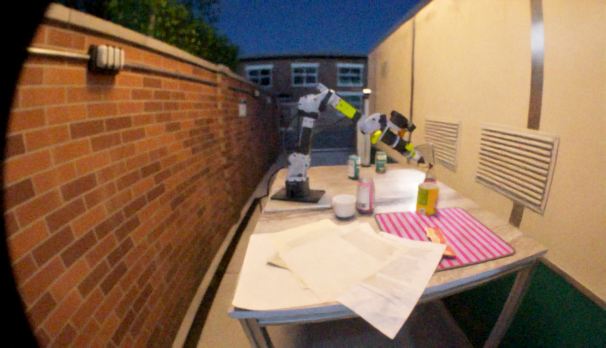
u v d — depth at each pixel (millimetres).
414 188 1126
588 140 537
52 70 283
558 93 622
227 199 2376
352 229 720
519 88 796
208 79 1788
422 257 573
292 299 432
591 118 515
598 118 490
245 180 3137
